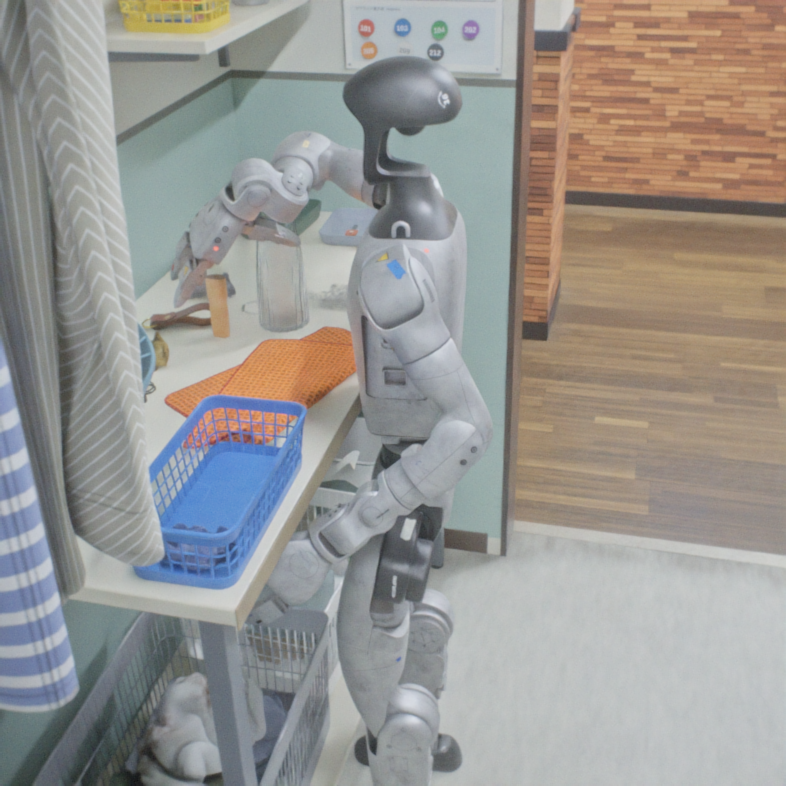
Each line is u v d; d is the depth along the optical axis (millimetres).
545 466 2788
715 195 4413
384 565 1370
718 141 4300
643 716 2021
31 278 681
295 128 2057
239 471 1268
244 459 1291
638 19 4142
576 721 2014
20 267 677
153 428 1367
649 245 4149
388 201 1398
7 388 605
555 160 3137
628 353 3345
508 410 2254
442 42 1891
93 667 1741
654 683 2096
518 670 2136
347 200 2107
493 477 2357
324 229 1945
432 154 2014
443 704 2060
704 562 2423
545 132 3094
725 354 3323
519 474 2758
